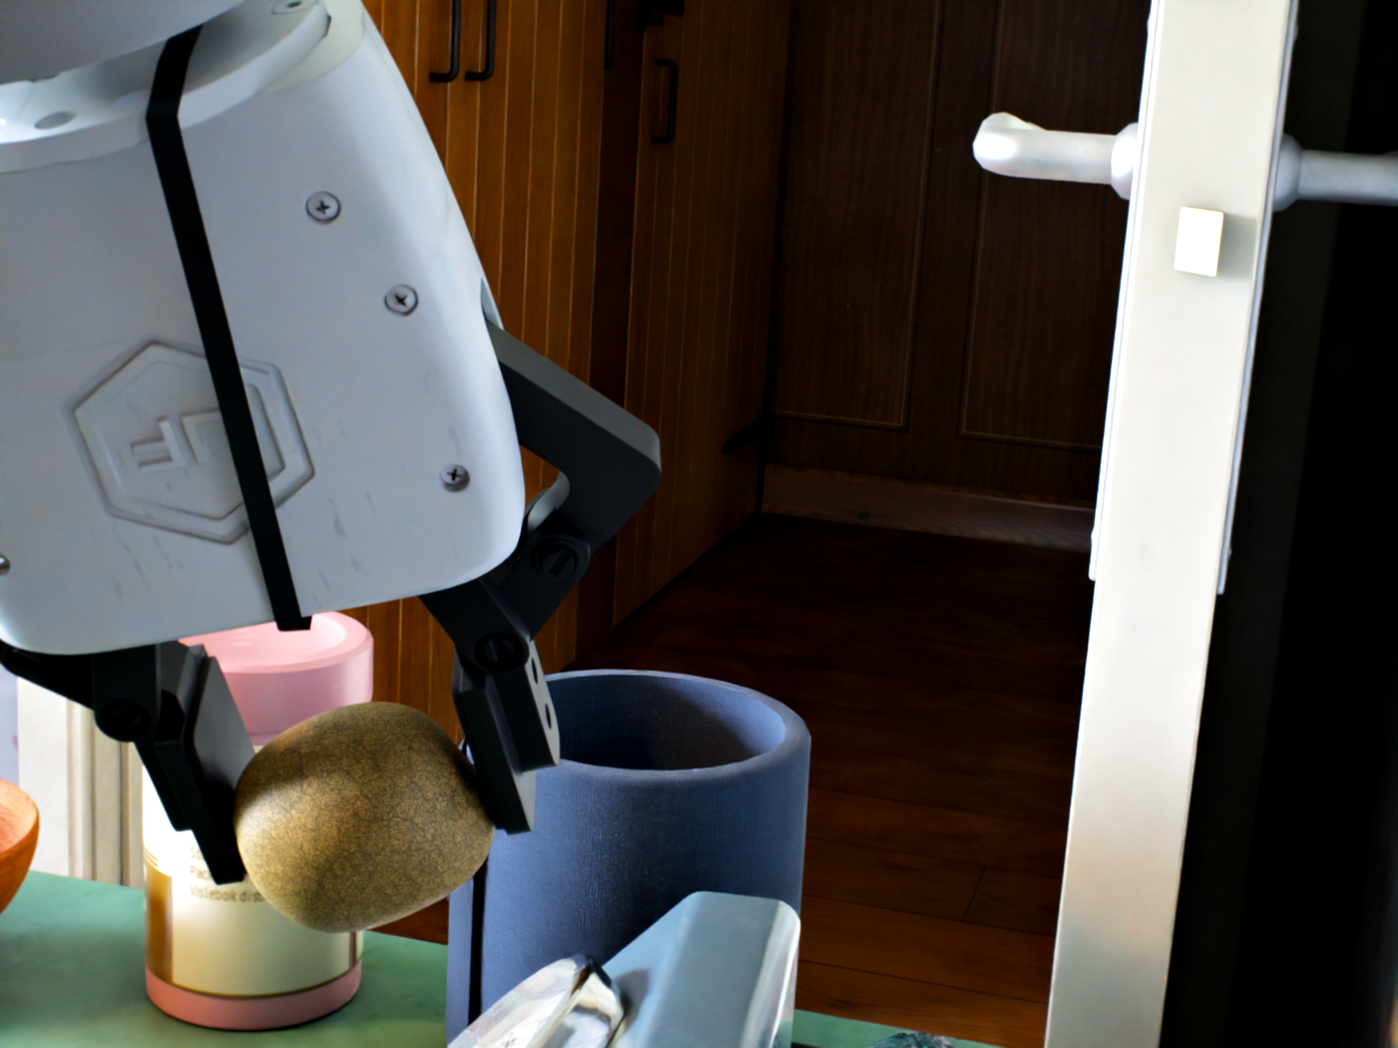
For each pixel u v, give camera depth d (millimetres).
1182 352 713
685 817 630
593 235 3402
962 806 3069
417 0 2641
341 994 740
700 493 4239
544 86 3104
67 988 745
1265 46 685
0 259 343
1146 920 761
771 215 4511
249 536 374
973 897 2754
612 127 3425
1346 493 1692
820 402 4691
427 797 420
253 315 350
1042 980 2529
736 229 4249
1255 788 1746
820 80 4534
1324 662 1726
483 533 377
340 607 385
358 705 430
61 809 2070
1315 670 1730
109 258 343
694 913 585
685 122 3815
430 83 2707
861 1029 752
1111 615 739
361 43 343
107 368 355
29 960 764
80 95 332
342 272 348
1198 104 694
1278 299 1657
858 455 4695
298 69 338
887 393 4646
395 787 417
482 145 2902
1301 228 1640
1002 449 4605
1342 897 1223
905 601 4117
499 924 652
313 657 702
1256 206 697
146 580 378
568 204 3269
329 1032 726
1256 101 690
